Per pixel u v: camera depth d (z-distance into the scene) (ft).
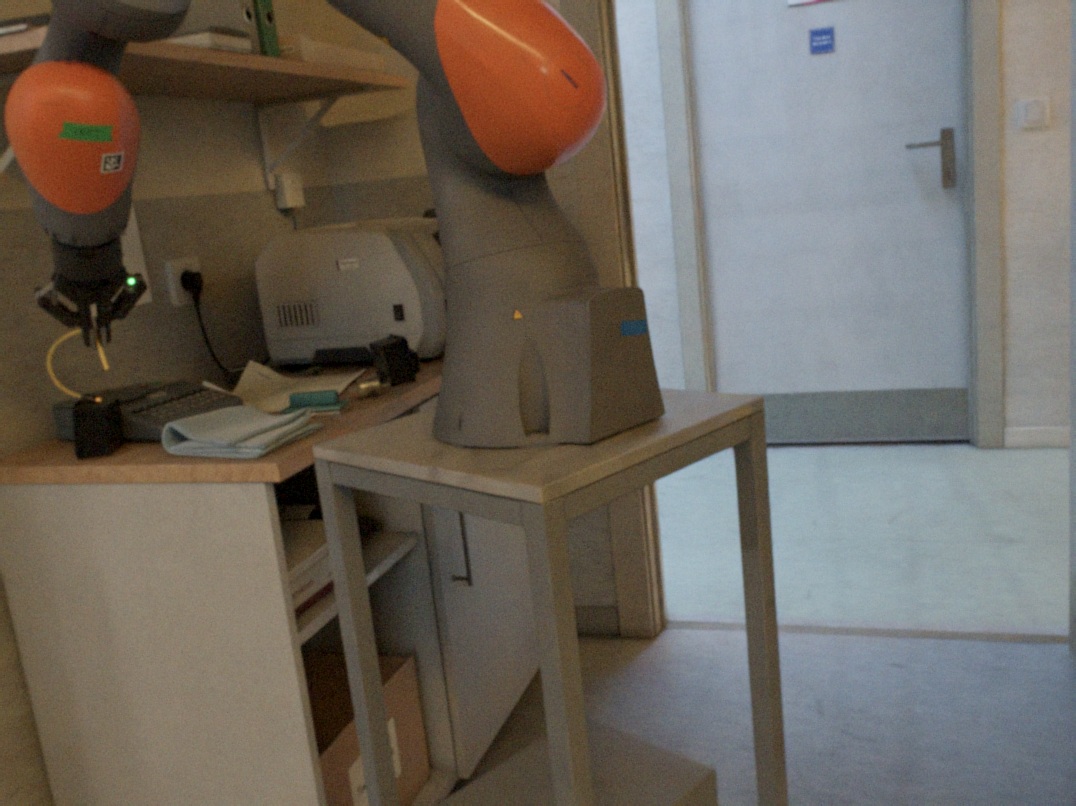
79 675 4.620
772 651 3.975
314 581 4.606
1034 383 11.103
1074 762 5.630
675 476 11.607
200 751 4.498
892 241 11.463
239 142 6.580
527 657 6.735
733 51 11.520
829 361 11.985
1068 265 10.734
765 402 12.328
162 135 5.868
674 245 11.920
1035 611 7.434
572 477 3.062
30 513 4.484
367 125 7.477
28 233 4.914
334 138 7.582
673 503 10.685
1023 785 5.480
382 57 6.615
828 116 11.368
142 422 4.582
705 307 12.195
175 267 5.874
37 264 4.960
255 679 4.306
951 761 5.759
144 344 5.663
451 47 3.136
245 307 6.580
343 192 7.662
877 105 11.187
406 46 3.196
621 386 3.445
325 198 7.587
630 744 4.379
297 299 6.080
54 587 4.542
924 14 10.841
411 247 5.830
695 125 11.741
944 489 10.216
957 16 10.749
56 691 4.689
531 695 7.012
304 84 6.040
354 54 6.233
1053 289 10.831
